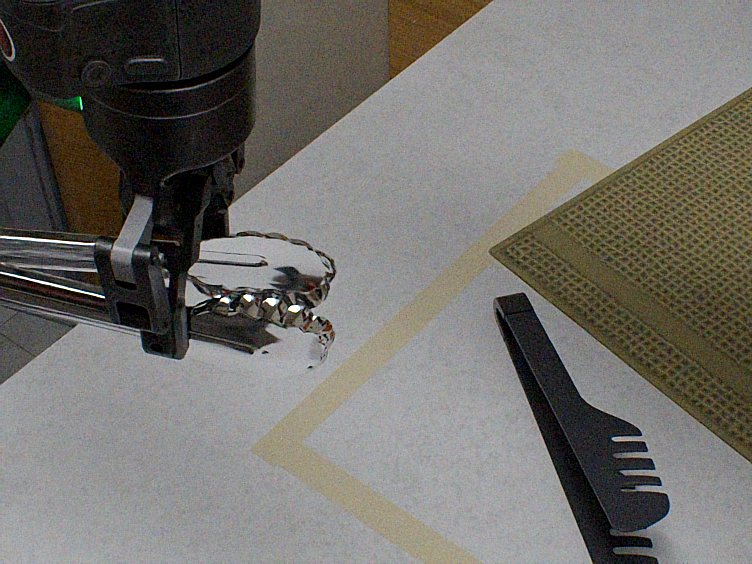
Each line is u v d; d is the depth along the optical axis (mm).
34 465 1000
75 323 2264
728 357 1057
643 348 1065
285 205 1195
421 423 1020
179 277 600
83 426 1025
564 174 1216
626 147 1241
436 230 1168
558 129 1261
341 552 942
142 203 566
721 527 950
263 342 644
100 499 978
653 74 1317
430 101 1294
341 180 1217
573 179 1211
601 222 1167
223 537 953
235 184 1822
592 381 1046
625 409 1026
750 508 960
